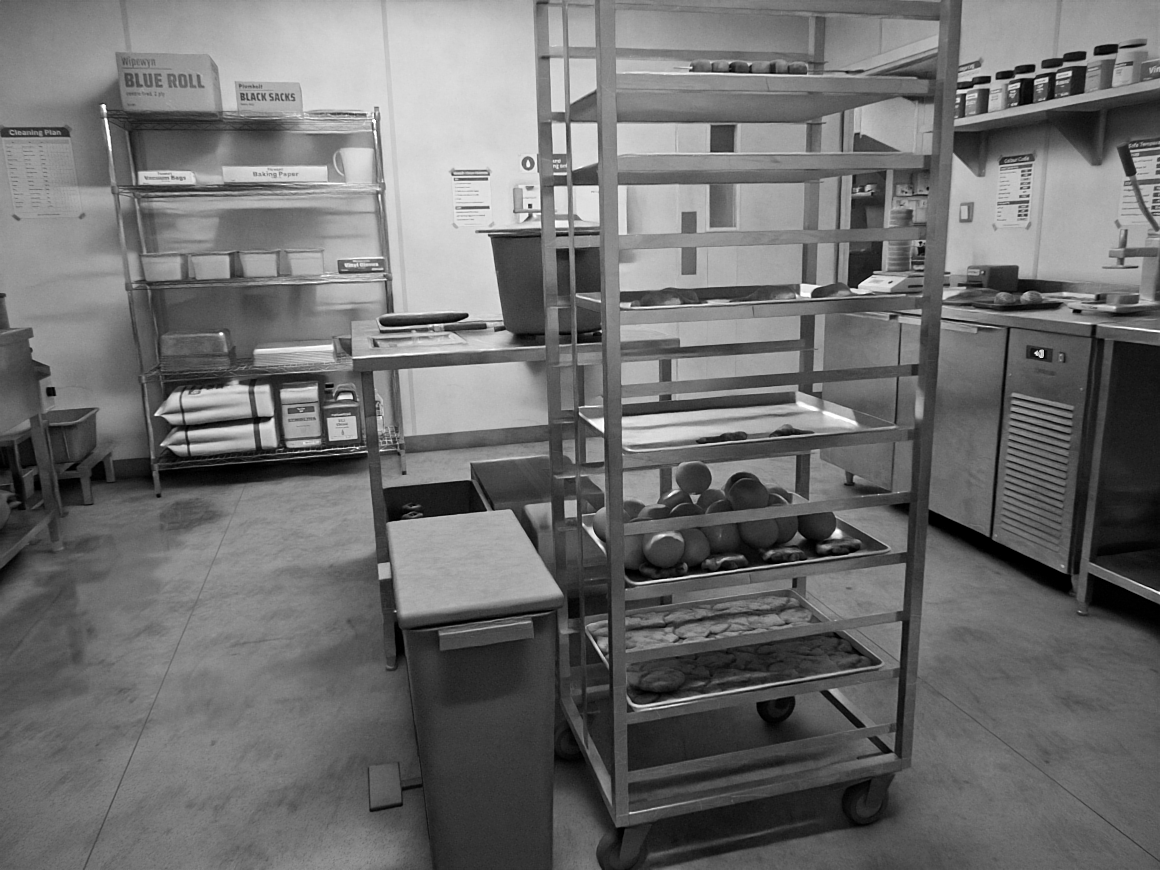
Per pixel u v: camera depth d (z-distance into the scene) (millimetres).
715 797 1622
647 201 4975
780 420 1771
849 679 1672
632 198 4949
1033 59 3533
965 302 3151
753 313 1457
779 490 1869
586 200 4754
